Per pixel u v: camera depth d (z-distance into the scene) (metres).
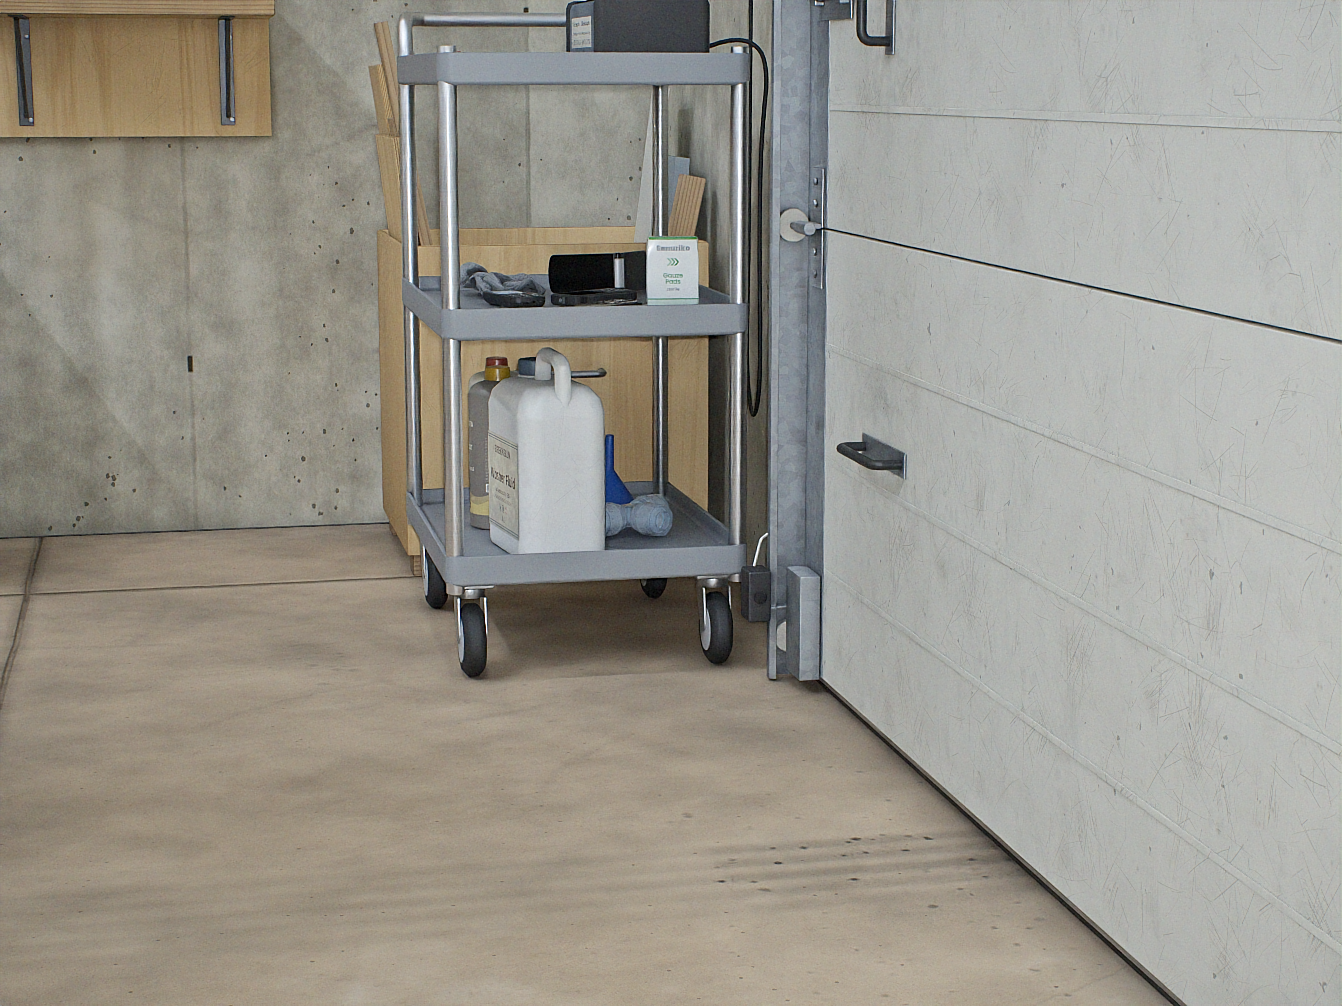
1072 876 2.233
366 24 4.128
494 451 3.272
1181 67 1.928
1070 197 2.174
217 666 3.235
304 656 3.291
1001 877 2.377
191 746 2.846
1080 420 2.170
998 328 2.375
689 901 2.308
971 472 2.471
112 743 2.859
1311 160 1.716
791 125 3.047
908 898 2.316
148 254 4.118
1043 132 2.234
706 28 3.088
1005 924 2.245
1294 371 1.755
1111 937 2.146
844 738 2.880
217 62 4.068
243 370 4.188
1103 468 2.121
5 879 2.371
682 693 3.092
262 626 3.472
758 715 2.985
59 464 4.149
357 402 4.241
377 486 4.276
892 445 2.738
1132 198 2.035
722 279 3.862
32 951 2.175
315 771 2.742
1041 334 2.259
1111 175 2.078
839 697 3.006
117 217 4.096
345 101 4.144
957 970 2.128
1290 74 1.743
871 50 2.760
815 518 3.072
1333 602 1.709
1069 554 2.209
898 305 2.696
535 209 4.248
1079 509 2.181
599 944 2.193
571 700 3.057
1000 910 2.282
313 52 4.117
